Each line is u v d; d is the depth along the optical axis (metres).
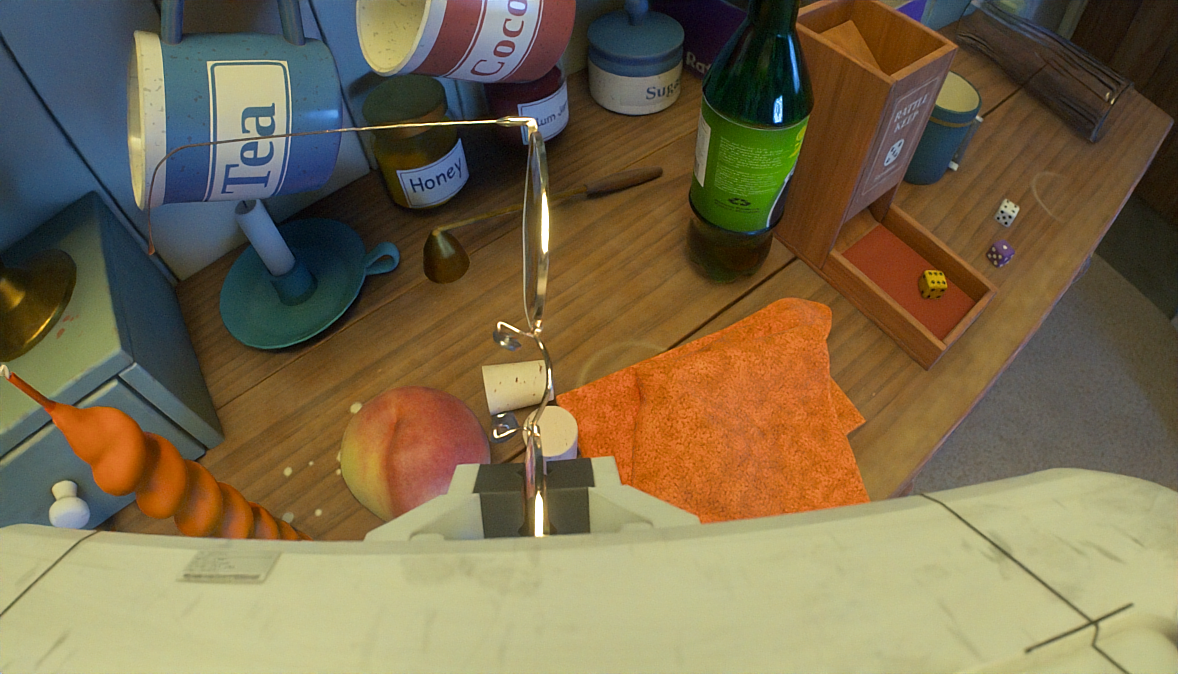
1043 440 1.244
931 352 0.377
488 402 0.365
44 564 0.066
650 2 0.580
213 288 0.456
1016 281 0.430
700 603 0.064
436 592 0.068
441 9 0.253
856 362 0.397
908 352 0.396
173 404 0.330
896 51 0.359
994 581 0.060
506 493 0.114
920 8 0.524
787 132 0.312
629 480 0.356
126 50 0.317
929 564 0.066
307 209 0.500
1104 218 0.467
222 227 0.456
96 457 0.125
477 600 0.067
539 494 0.109
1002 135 0.530
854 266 0.408
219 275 0.464
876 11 0.354
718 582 0.068
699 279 0.440
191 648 0.055
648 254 0.455
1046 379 1.332
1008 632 0.052
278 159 0.251
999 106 0.559
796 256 0.452
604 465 0.124
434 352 0.415
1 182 0.305
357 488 0.305
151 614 0.060
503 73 0.308
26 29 0.262
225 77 0.223
